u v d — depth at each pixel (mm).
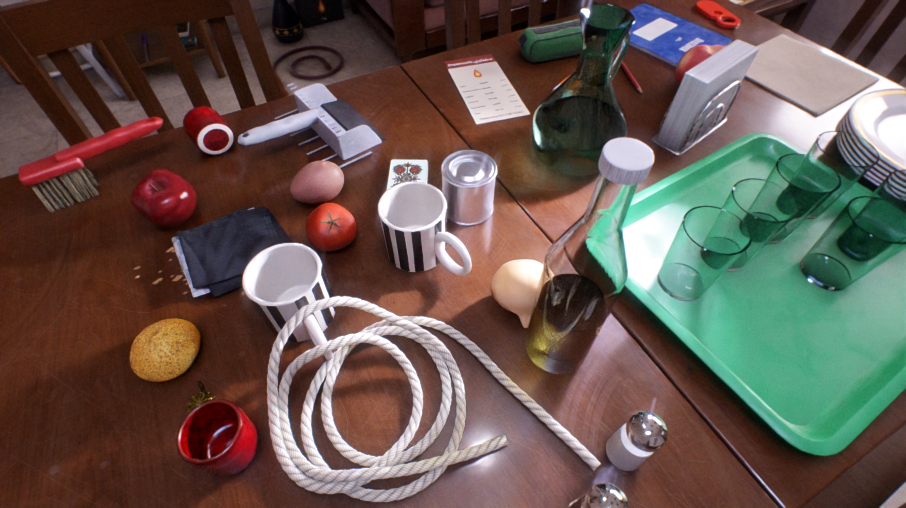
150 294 591
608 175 317
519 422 491
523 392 501
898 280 596
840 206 677
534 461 467
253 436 458
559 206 683
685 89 681
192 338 529
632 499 446
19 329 561
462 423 481
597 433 484
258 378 522
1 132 2003
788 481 455
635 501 445
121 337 554
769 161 737
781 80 874
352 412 498
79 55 2257
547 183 712
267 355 539
